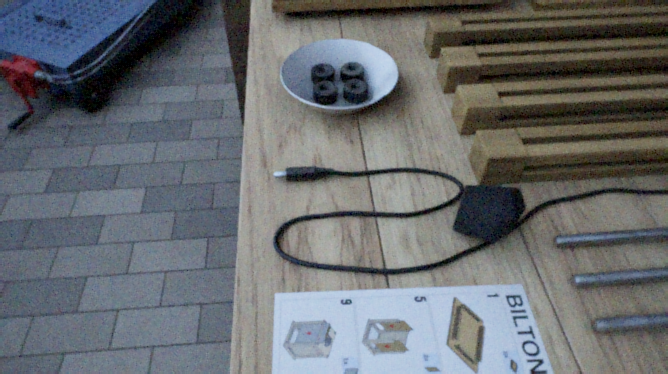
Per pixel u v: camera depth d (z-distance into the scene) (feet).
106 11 6.165
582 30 1.505
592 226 1.091
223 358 3.714
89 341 3.810
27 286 4.145
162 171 5.060
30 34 5.799
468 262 1.028
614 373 0.869
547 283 0.993
